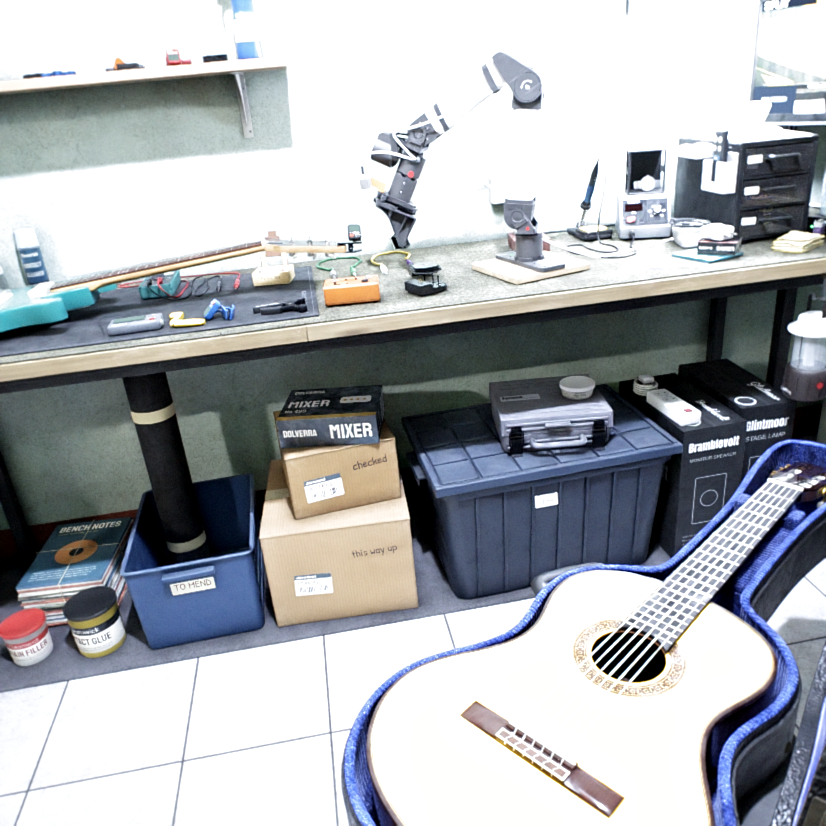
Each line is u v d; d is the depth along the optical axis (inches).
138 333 58.09
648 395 75.65
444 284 62.23
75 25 66.71
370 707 32.63
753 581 38.09
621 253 69.08
